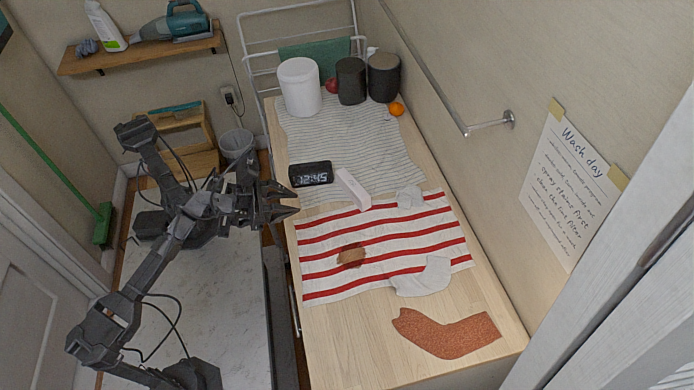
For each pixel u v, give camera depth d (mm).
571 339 312
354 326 1115
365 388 1012
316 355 1072
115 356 788
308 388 1825
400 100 1727
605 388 289
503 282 1156
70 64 1971
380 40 1890
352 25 2174
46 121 2021
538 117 811
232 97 2467
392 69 1586
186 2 1947
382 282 1191
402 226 1313
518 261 1037
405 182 1431
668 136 189
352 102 1683
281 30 2298
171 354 1208
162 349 1220
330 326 1119
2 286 1640
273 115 1723
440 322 1105
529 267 987
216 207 947
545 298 946
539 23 742
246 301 1300
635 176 213
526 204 927
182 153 2588
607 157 653
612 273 250
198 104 2306
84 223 2145
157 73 2308
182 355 1204
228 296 1316
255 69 2430
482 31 951
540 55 761
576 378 316
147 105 2433
